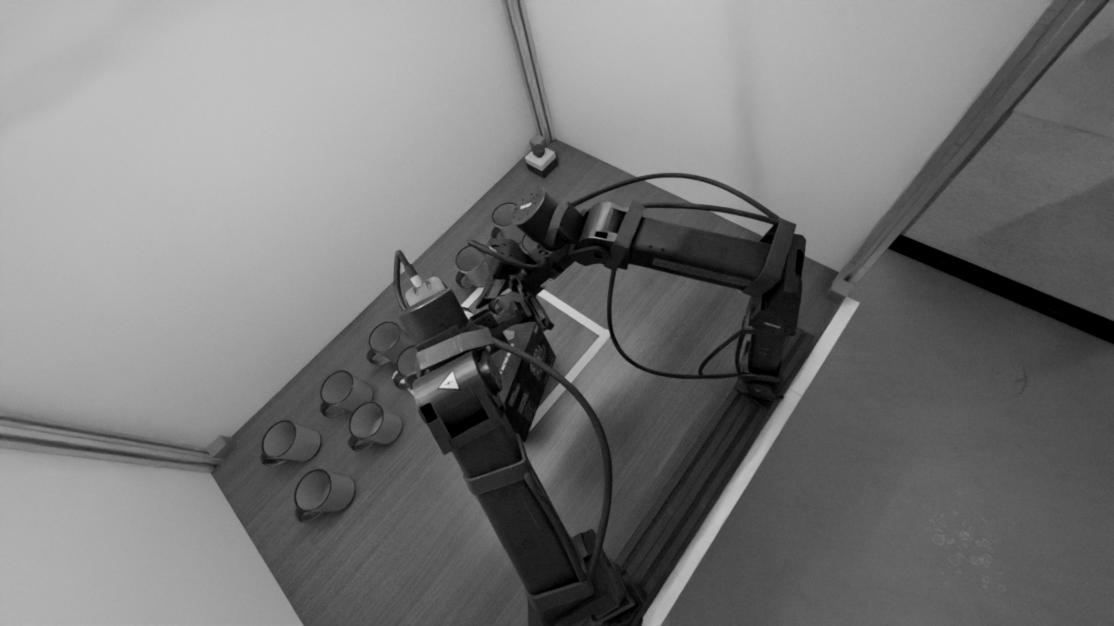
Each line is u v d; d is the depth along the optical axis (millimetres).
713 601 1370
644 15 847
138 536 750
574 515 868
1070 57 1073
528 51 1131
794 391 914
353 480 976
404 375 994
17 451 717
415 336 433
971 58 574
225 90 716
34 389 727
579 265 1150
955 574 1305
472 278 1118
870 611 1297
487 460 381
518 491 384
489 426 376
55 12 545
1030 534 1320
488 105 1161
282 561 919
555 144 1384
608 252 546
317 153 882
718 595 1375
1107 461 1373
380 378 1088
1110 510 1316
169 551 771
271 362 1056
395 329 1083
